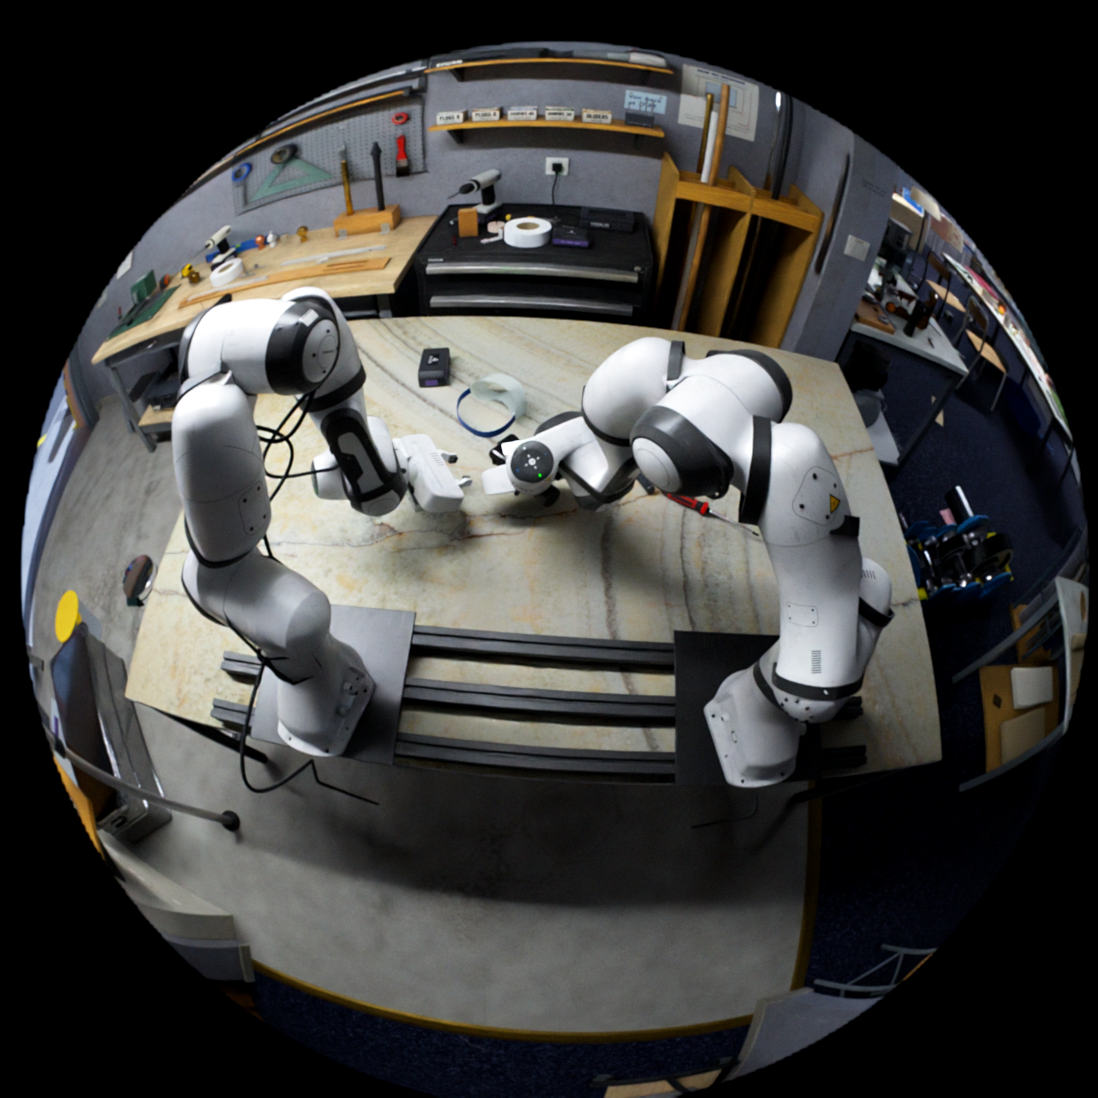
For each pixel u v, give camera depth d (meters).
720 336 2.250
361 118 1.240
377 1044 1.079
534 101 1.274
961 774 1.602
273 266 1.612
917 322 1.514
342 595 1.061
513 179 1.630
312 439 1.268
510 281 1.591
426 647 0.985
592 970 1.321
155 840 1.353
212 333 0.431
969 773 1.599
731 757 0.877
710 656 0.979
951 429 2.624
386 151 1.441
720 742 0.890
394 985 1.246
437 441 1.268
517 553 1.124
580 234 1.500
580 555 1.127
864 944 1.284
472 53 0.832
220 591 0.583
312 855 1.452
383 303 1.603
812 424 1.369
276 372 0.448
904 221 4.126
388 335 1.484
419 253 1.491
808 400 1.420
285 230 1.746
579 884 1.471
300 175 1.462
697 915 1.416
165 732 1.589
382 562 1.102
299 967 1.222
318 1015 1.109
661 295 2.095
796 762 0.879
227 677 0.956
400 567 1.097
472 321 1.519
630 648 0.990
